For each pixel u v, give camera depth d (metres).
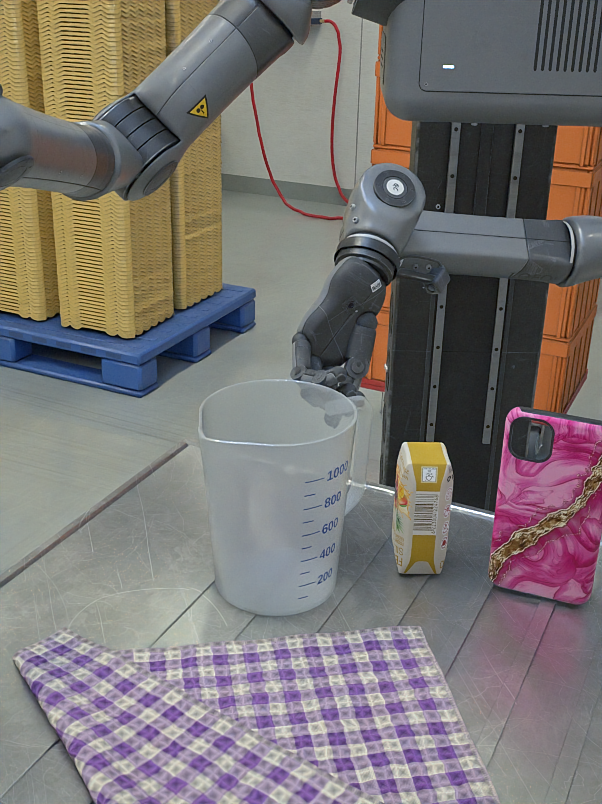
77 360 3.548
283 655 0.709
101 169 0.976
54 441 2.965
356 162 5.681
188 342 3.522
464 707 0.670
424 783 0.603
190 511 0.897
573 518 0.745
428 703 0.667
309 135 5.747
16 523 2.539
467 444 1.471
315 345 0.975
